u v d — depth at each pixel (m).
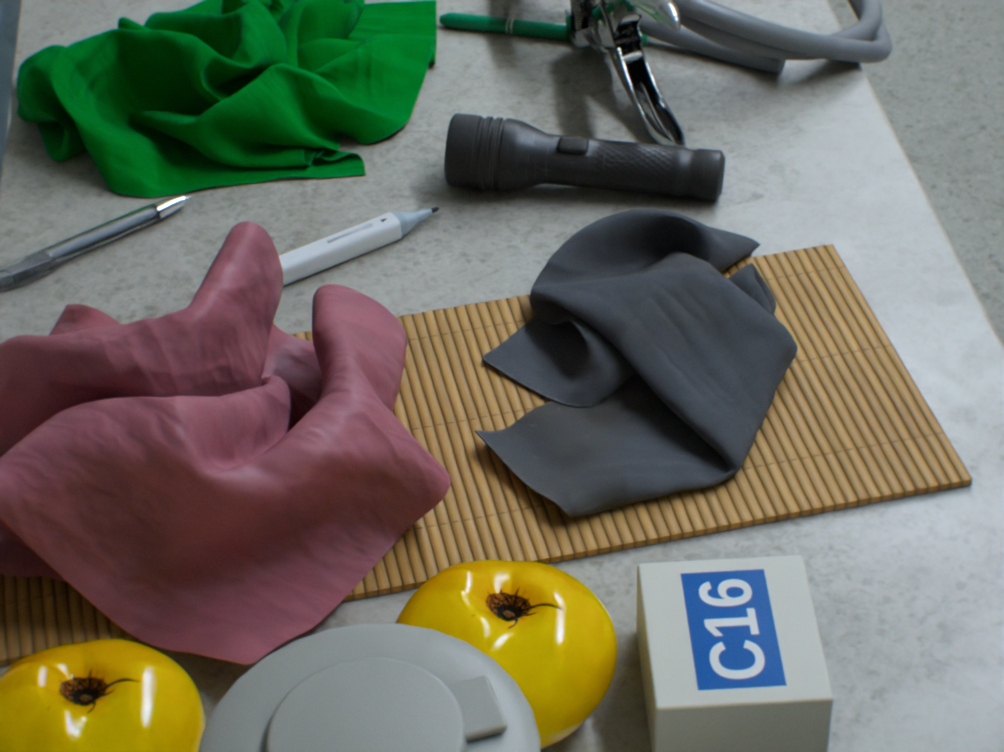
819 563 0.948
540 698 0.825
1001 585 0.932
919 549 0.952
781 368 1.026
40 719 0.804
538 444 1.009
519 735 0.661
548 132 1.240
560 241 1.153
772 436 1.011
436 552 0.957
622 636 0.917
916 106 2.832
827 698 0.827
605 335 1.033
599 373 1.029
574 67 1.298
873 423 1.015
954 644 0.906
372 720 0.659
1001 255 2.558
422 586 0.866
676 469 0.981
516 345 1.072
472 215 1.176
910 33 2.985
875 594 0.931
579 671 0.832
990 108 2.821
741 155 1.213
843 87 1.267
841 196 1.176
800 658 0.844
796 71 1.284
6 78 0.501
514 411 1.033
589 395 1.029
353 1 1.333
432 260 1.143
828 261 1.121
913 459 0.994
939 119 2.804
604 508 0.969
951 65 2.912
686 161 1.161
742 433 0.994
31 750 0.798
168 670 0.834
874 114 1.242
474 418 1.030
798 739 0.842
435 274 1.133
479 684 0.671
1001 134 2.770
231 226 1.176
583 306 1.047
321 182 1.208
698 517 0.968
